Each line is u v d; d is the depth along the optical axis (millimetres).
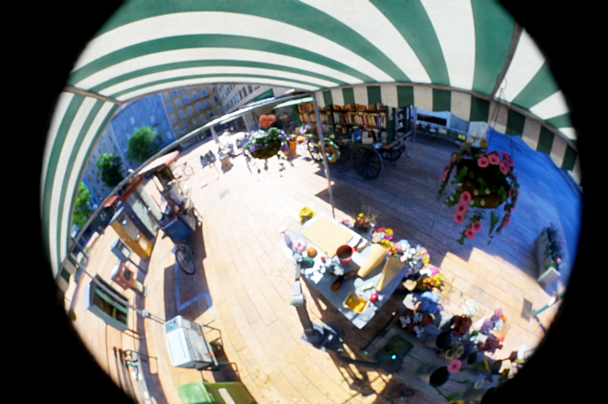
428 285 1156
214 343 1194
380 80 748
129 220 2372
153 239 3333
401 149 3510
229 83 801
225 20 181
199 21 142
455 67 270
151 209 3800
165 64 276
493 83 187
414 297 1252
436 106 593
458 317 498
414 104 700
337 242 1484
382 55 409
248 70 646
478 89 308
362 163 3478
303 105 4102
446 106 542
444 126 4585
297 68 675
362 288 1045
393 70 535
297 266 969
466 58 181
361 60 501
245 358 1119
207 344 978
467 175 394
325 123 3956
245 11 167
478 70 192
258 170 1134
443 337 575
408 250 1247
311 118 4193
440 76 405
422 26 157
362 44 356
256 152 1102
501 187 246
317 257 1410
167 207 2947
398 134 3055
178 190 3159
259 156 1136
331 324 1444
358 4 153
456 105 488
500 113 277
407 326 816
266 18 217
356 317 889
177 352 571
